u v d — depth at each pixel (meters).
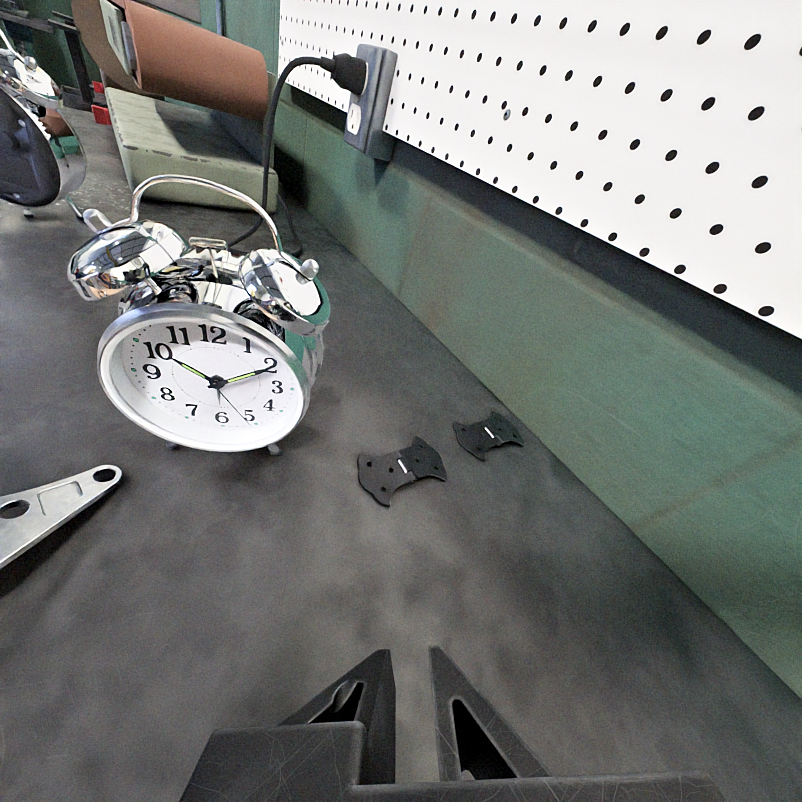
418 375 0.359
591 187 0.242
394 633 0.179
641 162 0.216
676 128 0.199
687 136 0.196
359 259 0.562
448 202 0.382
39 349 0.246
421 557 0.214
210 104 0.434
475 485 0.270
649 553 0.270
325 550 0.200
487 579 0.215
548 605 0.214
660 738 0.178
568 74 0.239
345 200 0.561
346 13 0.425
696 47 0.186
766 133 0.172
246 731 0.062
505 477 0.286
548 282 0.305
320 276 0.466
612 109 0.222
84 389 0.233
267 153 0.387
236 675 0.150
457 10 0.299
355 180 0.525
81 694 0.133
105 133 0.656
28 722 0.125
